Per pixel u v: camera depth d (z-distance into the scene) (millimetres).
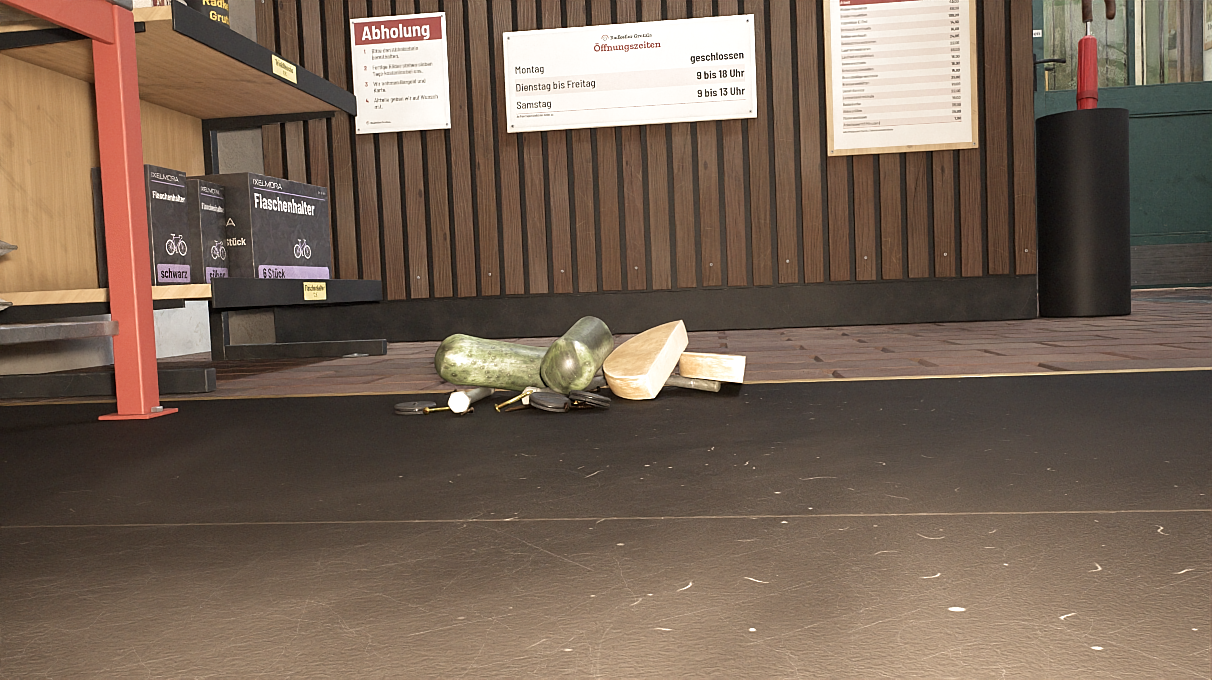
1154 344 1365
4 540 461
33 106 1405
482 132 2292
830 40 2183
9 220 1348
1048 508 440
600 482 542
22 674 289
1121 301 2190
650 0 2229
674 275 2278
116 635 320
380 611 333
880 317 2233
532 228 2293
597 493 513
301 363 1711
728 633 298
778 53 2204
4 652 308
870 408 804
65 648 309
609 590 346
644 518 456
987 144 2163
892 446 619
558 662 281
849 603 321
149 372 969
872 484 507
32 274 1390
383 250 2356
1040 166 2264
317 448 711
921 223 2190
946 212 2182
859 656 276
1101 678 254
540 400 859
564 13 2272
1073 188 2188
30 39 1235
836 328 2161
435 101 2296
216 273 1524
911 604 318
